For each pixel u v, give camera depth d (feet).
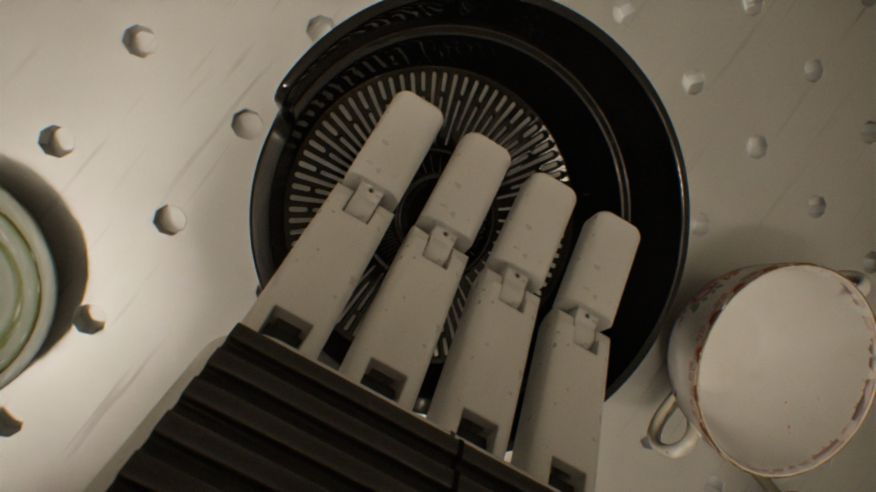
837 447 0.978
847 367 1.022
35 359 0.857
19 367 0.783
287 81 0.641
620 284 0.523
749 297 1.080
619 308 0.854
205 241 0.895
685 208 0.772
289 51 0.897
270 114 0.899
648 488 1.124
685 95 1.062
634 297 0.836
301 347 0.375
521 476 0.332
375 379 0.397
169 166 0.873
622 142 0.845
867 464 1.245
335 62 0.752
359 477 0.274
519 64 0.846
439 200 0.497
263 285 0.768
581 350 0.479
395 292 0.432
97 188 0.854
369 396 0.320
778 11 1.090
